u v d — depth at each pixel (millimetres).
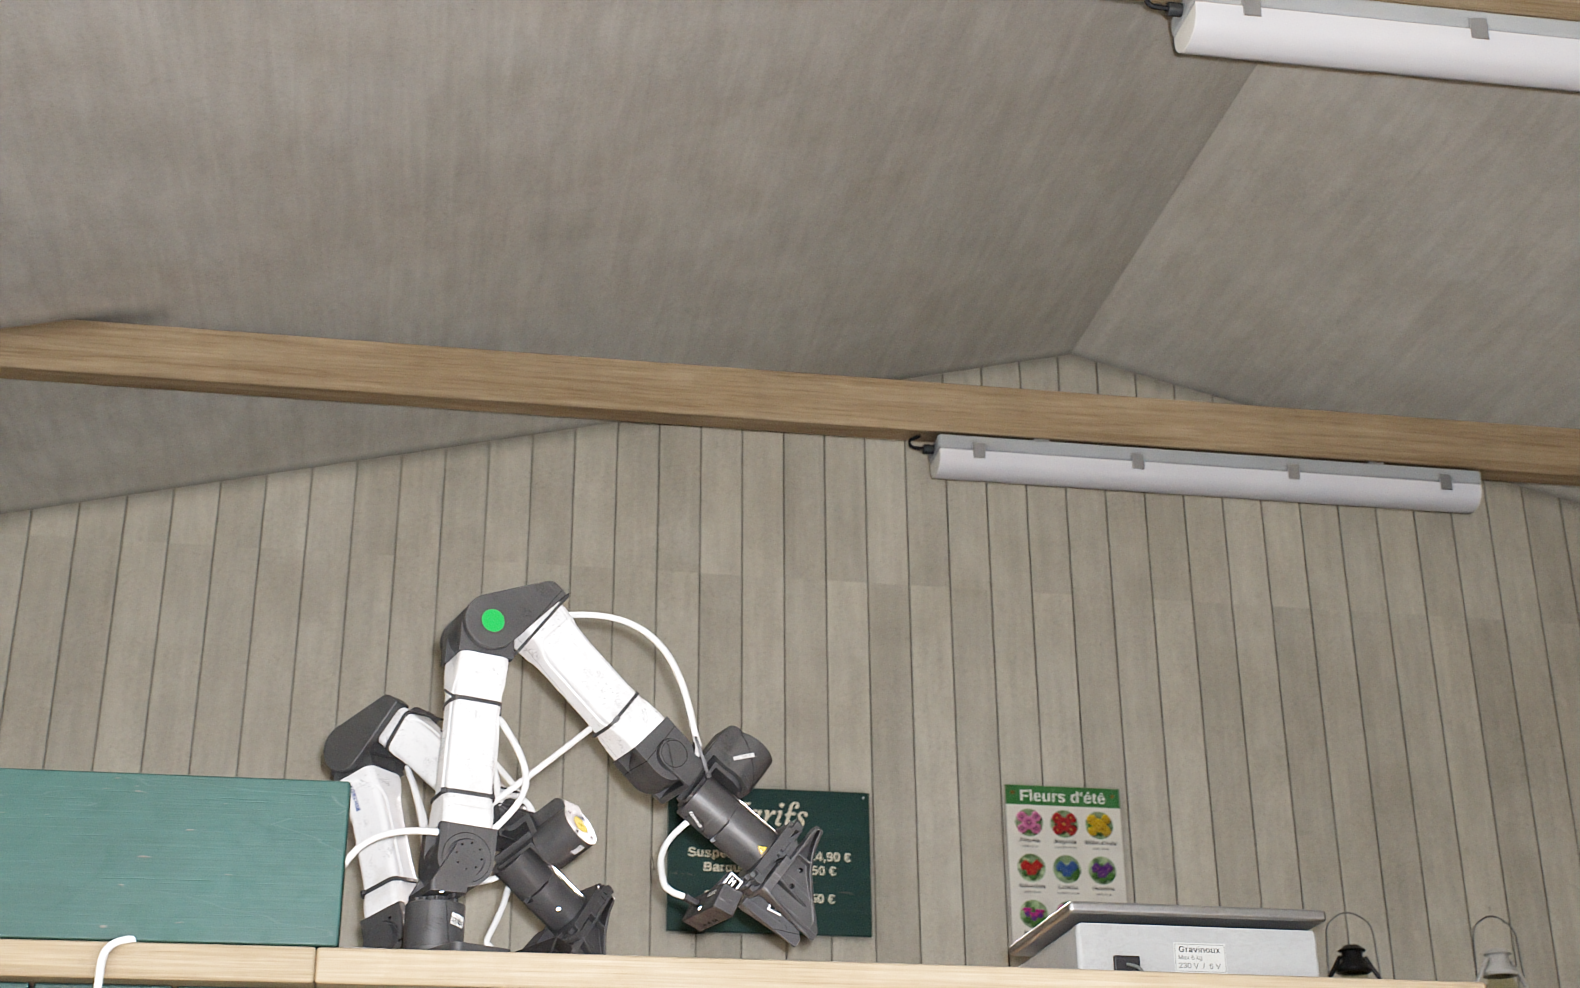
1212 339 5627
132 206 4057
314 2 3614
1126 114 4670
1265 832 5402
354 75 3837
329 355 4458
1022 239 5122
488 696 2297
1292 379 5713
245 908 2026
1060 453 4643
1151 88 4590
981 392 4691
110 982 2002
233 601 5177
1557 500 5941
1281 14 3168
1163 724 5471
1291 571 5710
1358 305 5332
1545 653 5744
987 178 4789
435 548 5320
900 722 5350
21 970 1970
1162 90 4610
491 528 5366
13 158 3821
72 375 4364
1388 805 5489
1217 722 5499
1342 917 5347
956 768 5327
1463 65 3229
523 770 2303
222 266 4341
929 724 5361
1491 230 4938
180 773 4992
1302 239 5137
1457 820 5506
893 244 4980
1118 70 4484
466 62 3884
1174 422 4745
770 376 4617
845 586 5470
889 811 5253
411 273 4555
